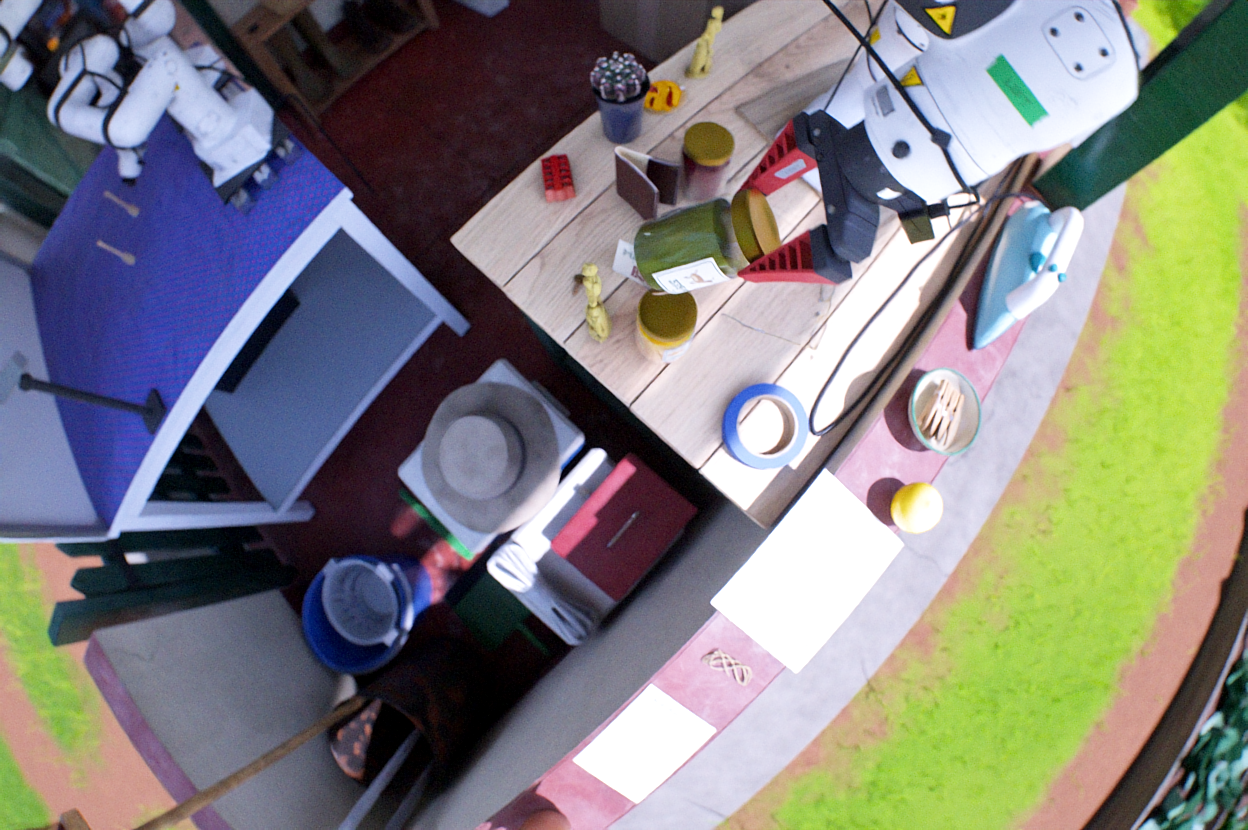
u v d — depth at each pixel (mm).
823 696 1322
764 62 790
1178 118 344
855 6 823
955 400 571
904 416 607
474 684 1172
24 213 825
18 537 378
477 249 713
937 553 1395
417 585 1253
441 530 1340
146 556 1353
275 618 1099
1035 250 569
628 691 587
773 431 671
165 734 521
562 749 576
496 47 1704
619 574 975
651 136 748
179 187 721
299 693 946
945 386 572
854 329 696
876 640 1351
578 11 1741
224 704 716
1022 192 672
